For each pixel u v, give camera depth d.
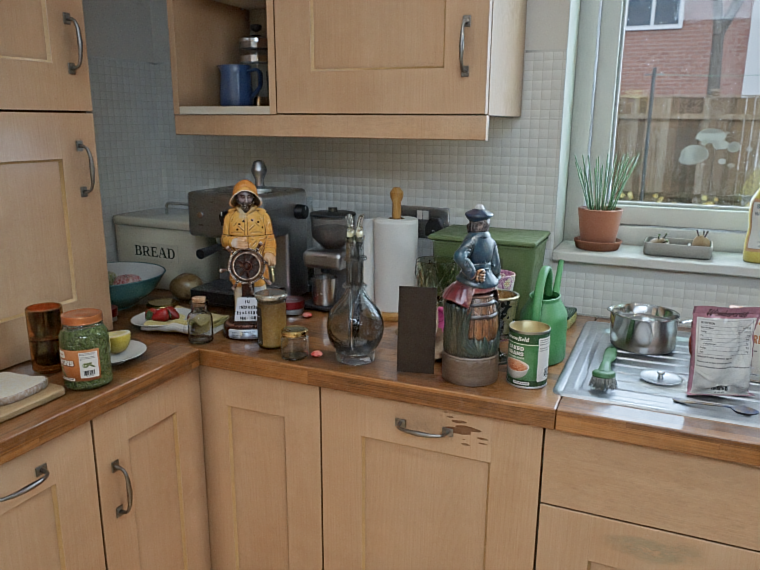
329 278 1.751
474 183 1.740
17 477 1.069
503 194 1.716
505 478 1.229
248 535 1.529
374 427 1.319
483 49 1.334
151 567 1.399
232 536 1.540
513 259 1.534
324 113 1.504
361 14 1.426
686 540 1.121
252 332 1.482
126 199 2.013
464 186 1.753
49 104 1.327
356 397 1.321
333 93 1.484
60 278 1.403
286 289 1.776
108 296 1.520
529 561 1.247
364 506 1.378
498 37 1.387
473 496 1.273
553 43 1.593
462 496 1.282
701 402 1.166
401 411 1.287
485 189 1.732
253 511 1.506
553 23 1.583
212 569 1.590
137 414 1.304
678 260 1.569
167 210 1.989
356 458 1.353
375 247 1.645
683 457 1.092
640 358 1.404
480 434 1.230
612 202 1.705
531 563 1.246
